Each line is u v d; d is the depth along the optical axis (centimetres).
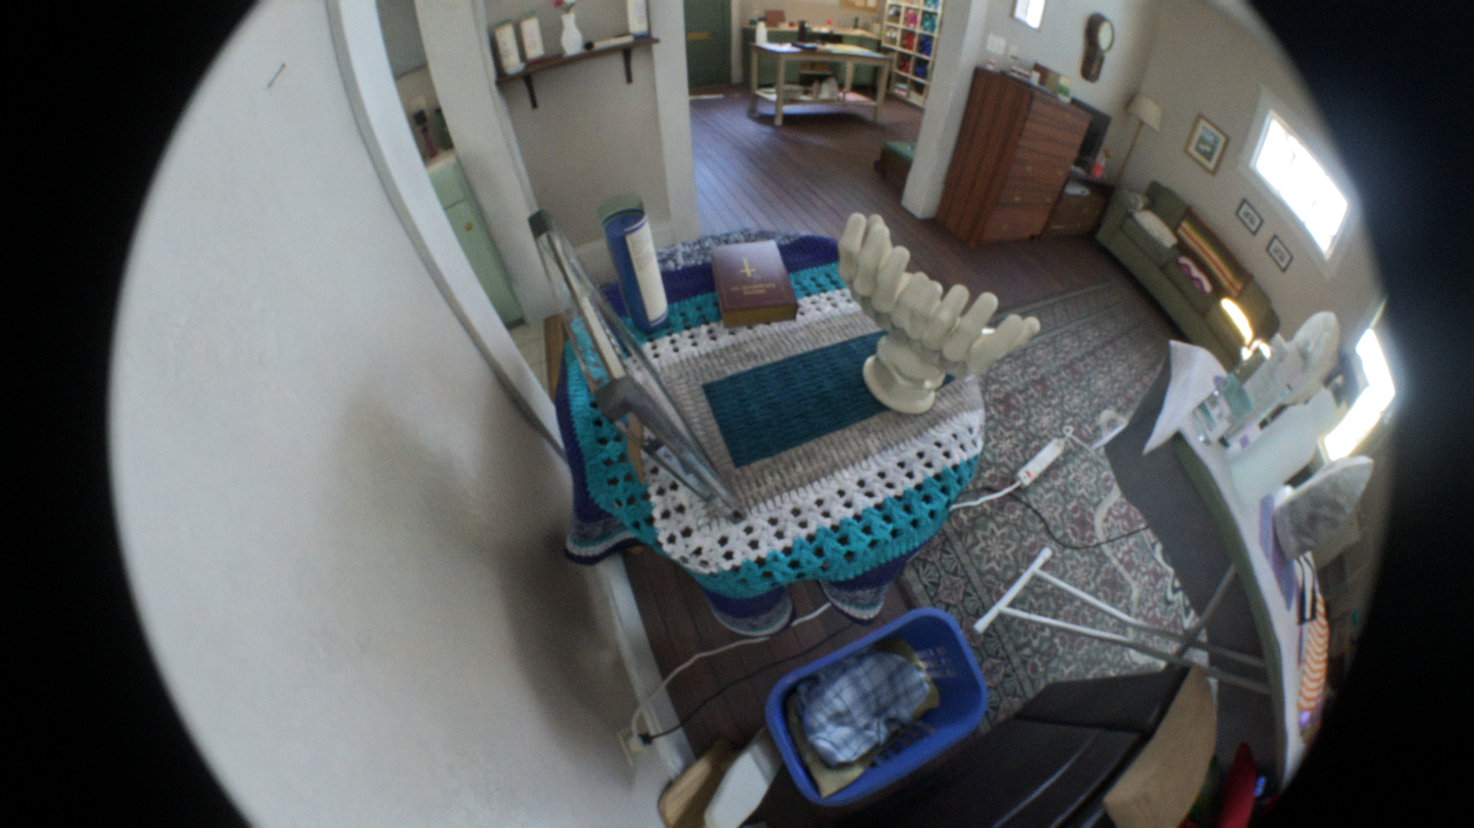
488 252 123.8
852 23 376.3
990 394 145.4
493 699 28.8
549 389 144.7
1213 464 29.7
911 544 42.4
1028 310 175.6
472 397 52.0
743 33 358.4
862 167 257.2
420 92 77.6
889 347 49.0
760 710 89.9
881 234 32.8
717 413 50.7
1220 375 39.0
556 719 38.3
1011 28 111.5
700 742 84.4
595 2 76.3
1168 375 53.2
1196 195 147.1
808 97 306.0
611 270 173.7
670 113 123.5
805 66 403.7
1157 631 54.5
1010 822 35.3
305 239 16.7
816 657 97.9
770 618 54.1
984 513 119.0
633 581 108.6
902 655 93.9
